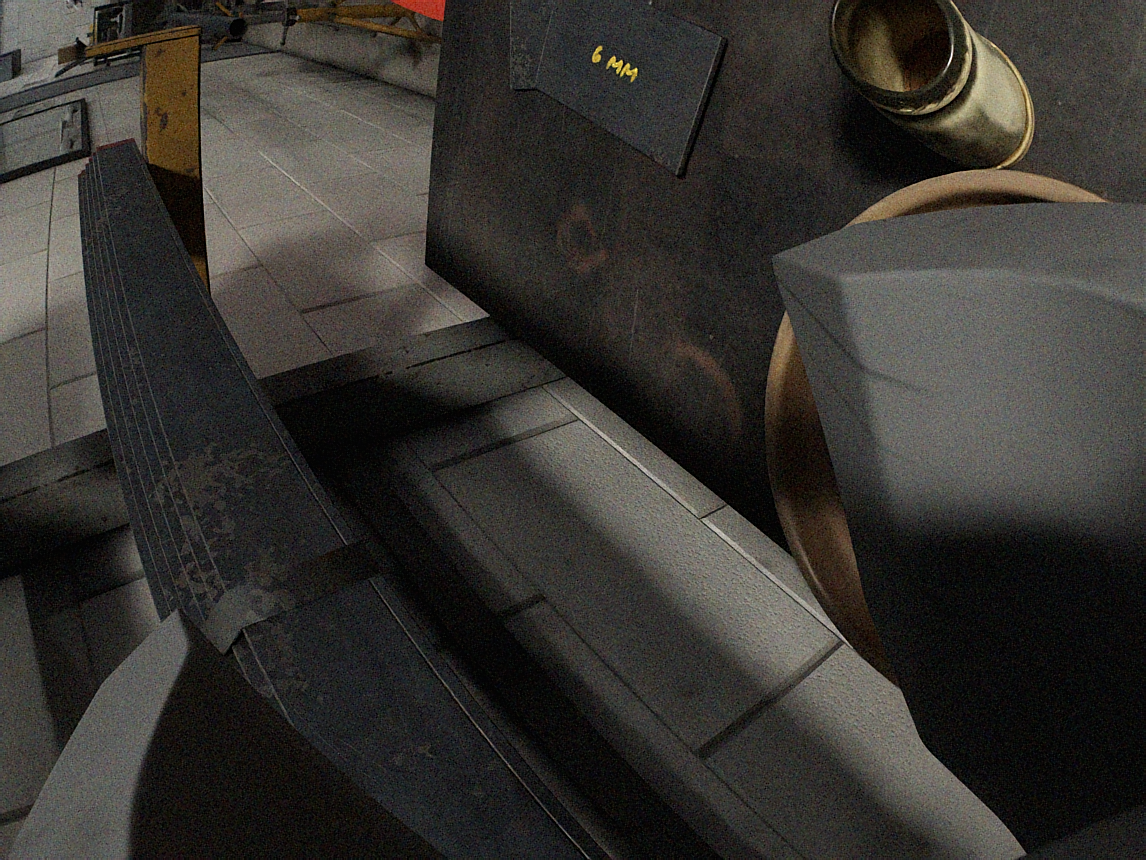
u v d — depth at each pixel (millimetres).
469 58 716
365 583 173
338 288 1062
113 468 558
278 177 1503
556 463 789
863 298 51
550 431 836
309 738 135
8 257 1077
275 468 201
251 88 2517
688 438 630
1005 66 270
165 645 55
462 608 576
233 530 179
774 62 438
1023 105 285
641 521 731
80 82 3157
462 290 867
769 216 491
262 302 1002
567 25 562
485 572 647
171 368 235
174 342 249
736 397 571
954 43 217
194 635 57
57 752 399
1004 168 326
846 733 540
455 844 121
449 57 745
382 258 1168
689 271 571
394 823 73
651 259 600
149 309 267
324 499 194
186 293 282
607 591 648
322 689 146
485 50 689
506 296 794
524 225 728
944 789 491
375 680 150
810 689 578
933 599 64
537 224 711
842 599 389
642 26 499
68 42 5634
